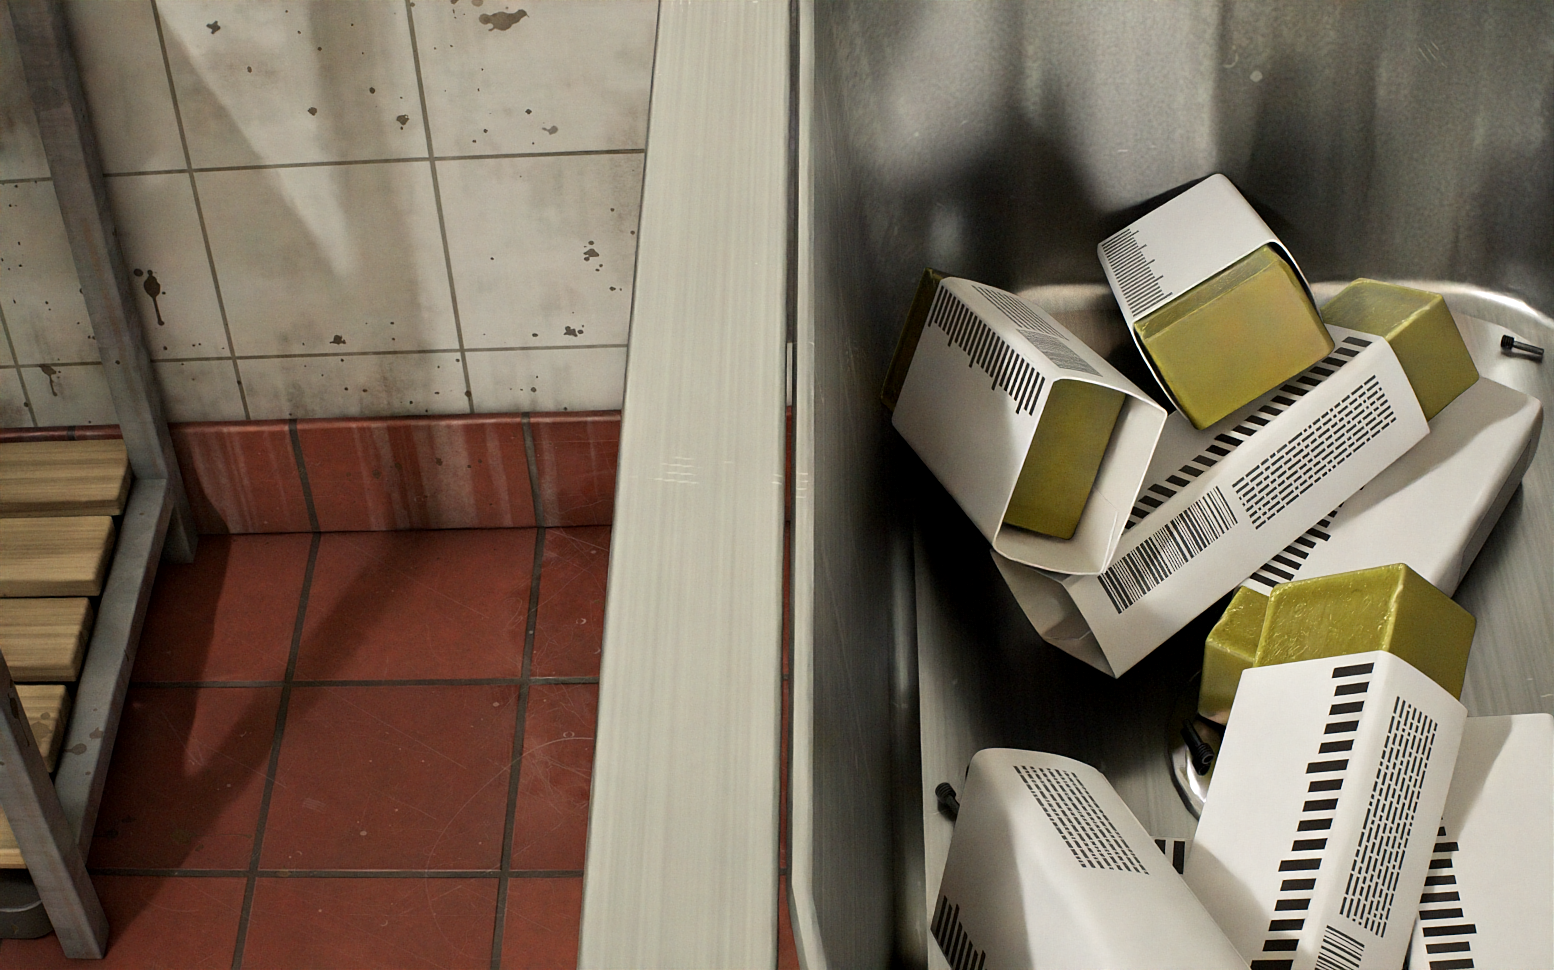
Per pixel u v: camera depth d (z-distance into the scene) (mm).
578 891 1477
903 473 621
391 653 1623
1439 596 466
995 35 621
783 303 477
